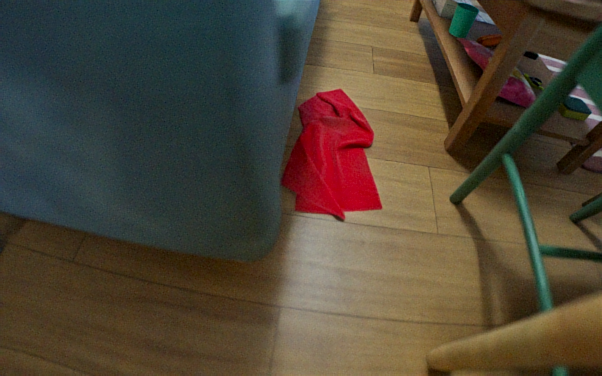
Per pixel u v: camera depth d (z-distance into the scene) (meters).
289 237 0.577
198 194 0.257
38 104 0.174
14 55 0.140
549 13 0.410
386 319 0.494
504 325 0.487
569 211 0.647
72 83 0.157
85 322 0.452
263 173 0.263
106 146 0.207
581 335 0.177
